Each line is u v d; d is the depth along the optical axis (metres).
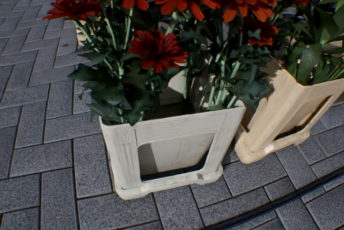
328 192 0.562
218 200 0.534
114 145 0.308
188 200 0.528
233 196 0.547
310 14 0.306
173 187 0.504
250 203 0.532
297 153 0.649
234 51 0.242
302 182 0.579
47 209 0.468
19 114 0.658
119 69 0.199
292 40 0.529
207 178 0.521
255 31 0.172
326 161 0.634
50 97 0.721
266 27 0.182
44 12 1.225
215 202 0.533
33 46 0.942
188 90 0.503
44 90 0.742
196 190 0.548
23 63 0.845
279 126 0.482
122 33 0.171
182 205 0.518
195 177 0.495
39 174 0.528
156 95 0.212
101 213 0.483
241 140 0.600
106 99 0.181
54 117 0.666
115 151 0.322
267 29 0.181
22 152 0.564
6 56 0.875
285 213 0.513
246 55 0.219
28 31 1.047
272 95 0.472
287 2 0.195
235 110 0.314
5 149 0.562
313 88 0.383
